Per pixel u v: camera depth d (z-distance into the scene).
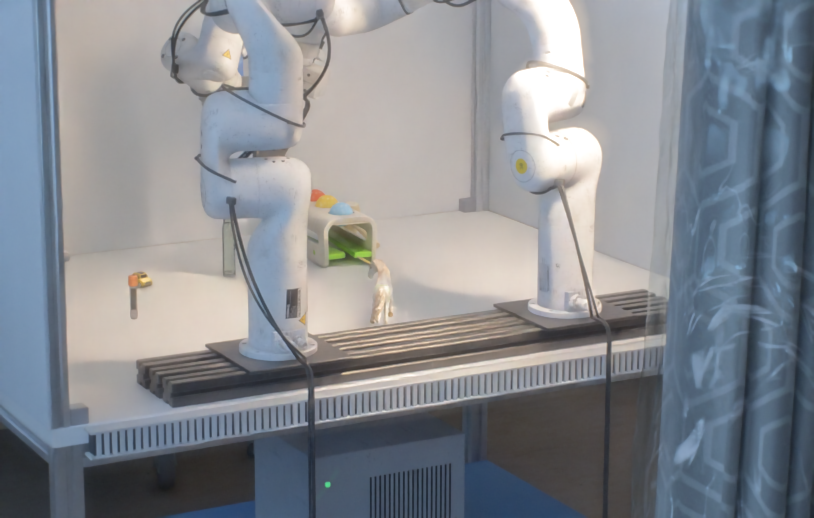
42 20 3.124
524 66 4.546
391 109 4.613
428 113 4.657
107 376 3.534
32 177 3.194
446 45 4.643
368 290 4.071
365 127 4.593
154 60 4.340
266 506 4.222
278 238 3.424
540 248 3.718
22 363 3.338
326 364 3.476
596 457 5.585
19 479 5.424
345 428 4.183
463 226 4.592
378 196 4.643
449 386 3.543
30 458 5.580
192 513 4.523
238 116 3.363
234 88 3.429
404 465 4.108
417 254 4.349
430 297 4.021
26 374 3.326
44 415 3.269
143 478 5.431
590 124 4.346
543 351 3.666
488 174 4.724
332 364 3.481
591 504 5.247
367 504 4.088
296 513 4.099
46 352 3.235
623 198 4.270
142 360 3.479
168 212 4.424
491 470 4.783
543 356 3.653
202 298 4.015
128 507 5.229
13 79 3.223
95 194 4.342
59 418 3.275
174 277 4.168
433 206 4.712
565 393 6.120
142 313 3.913
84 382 3.502
